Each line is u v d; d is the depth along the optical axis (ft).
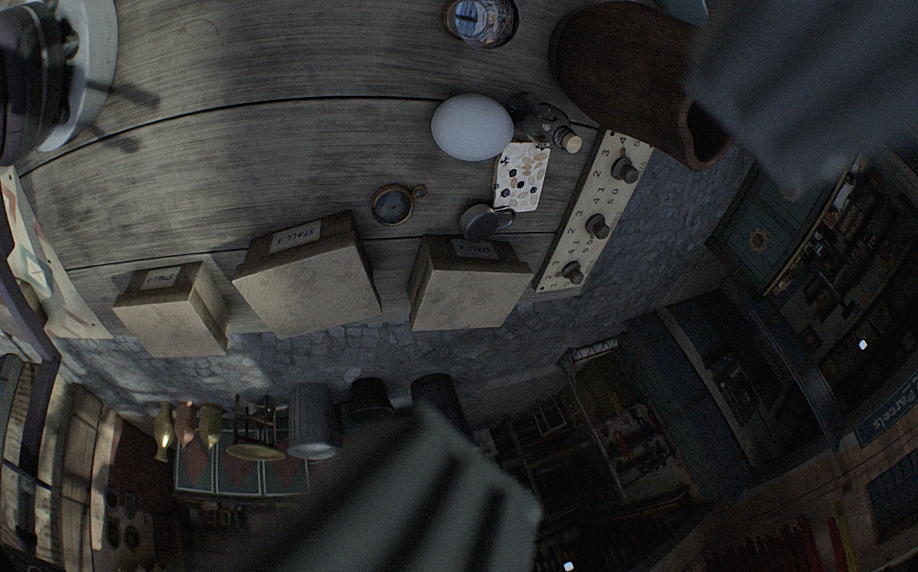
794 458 3.950
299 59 0.640
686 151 0.514
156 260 0.836
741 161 5.720
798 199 4.623
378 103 0.813
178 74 0.496
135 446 5.539
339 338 5.623
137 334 0.764
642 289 8.516
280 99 0.725
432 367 7.561
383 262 1.262
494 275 1.170
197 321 0.849
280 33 0.566
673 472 8.037
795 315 8.266
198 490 4.840
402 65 0.753
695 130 0.647
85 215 0.543
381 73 0.752
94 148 0.446
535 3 0.696
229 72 0.575
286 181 0.879
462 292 1.183
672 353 8.805
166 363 4.516
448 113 0.761
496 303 1.308
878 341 3.432
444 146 0.825
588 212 1.349
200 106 0.596
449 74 0.812
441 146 0.839
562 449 12.077
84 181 0.477
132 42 0.339
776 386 8.025
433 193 1.104
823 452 3.048
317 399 6.205
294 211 0.964
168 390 5.155
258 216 0.921
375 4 0.602
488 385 9.690
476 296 1.228
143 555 2.925
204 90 0.571
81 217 0.534
